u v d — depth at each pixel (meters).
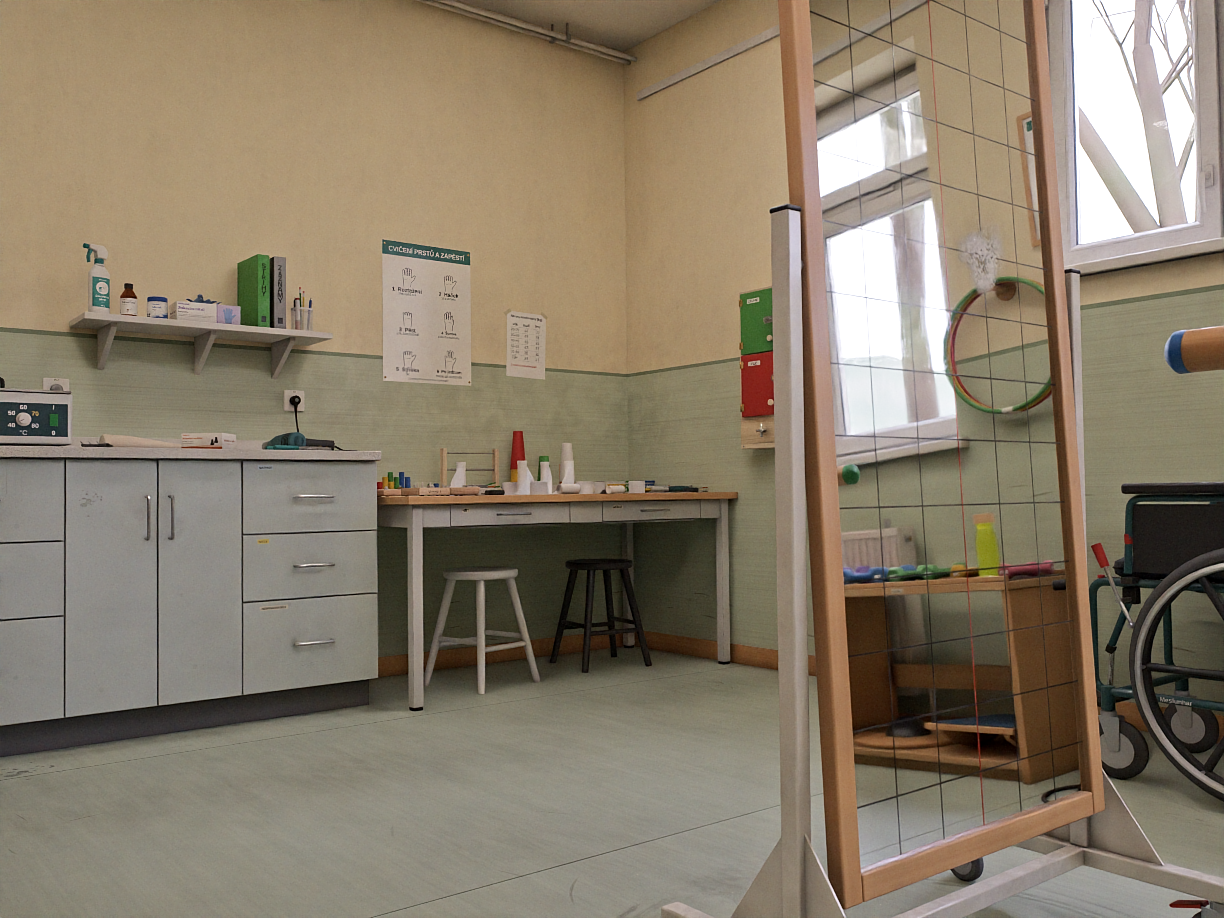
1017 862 2.128
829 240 1.491
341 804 2.586
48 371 3.668
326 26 4.334
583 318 5.090
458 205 4.687
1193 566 2.510
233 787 2.749
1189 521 2.564
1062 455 1.821
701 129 4.839
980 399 1.687
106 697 3.217
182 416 3.938
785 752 1.411
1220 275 3.092
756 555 4.544
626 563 4.568
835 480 1.440
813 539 1.429
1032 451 1.767
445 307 4.629
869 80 1.578
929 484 1.586
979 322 1.703
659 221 5.064
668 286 5.009
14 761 3.051
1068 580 1.803
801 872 1.395
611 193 5.220
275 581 3.547
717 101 4.758
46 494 3.135
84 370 3.738
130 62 3.865
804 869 1.398
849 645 1.446
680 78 4.928
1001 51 1.811
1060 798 1.732
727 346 4.694
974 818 1.586
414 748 3.147
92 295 3.630
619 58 5.199
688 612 4.879
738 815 2.459
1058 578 1.784
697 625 4.831
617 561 4.600
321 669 3.635
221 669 3.429
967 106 1.734
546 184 4.982
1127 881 2.018
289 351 4.043
